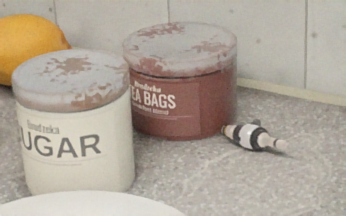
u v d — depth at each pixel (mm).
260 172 659
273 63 794
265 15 779
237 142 701
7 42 798
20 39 798
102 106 596
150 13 848
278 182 643
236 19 797
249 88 809
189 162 679
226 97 715
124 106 616
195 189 639
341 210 601
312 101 777
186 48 709
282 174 654
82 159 604
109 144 610
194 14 821
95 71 617
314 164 666
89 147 602
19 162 690
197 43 719
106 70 618
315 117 745
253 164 671
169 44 719
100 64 630
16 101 612
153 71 690
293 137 711
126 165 633
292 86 793
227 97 716
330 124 731
